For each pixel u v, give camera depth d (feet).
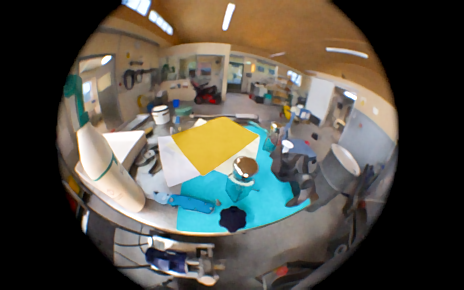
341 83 5.062
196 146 0.998
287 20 5.689
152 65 8.052
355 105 3.975
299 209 0.482
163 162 0.723
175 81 11.527
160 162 0.755
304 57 14.593
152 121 1.428
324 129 10.448
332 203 2.214
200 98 11.327
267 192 0.633
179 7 3.982
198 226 0.407
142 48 4.897
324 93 8.231
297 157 0.757
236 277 0.710
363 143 3.266
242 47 16.693
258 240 1.799
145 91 8.269
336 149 1.977
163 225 0.357
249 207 0.539
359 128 3.763
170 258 0.636
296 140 5.577
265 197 0.599
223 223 0.383
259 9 5.144
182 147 0.959
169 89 11.996
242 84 22.315
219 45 9.451
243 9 5.734
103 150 0.194
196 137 1.130
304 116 10.100
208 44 9.176
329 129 11.117
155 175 0.648
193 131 1.235
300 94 24.696
